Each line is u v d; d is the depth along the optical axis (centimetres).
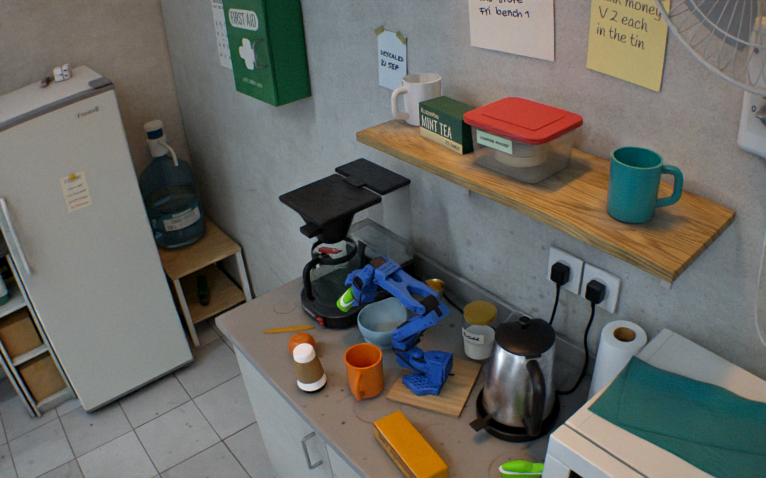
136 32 249.7
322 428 119.7
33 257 198.2
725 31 61.6
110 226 215.5
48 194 194.2
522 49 107.8
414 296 155.7
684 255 76.0
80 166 198.9
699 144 86.5
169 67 267.6
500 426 113.5
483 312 128.8
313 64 168.2
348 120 165.4
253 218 253.7
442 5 119.5
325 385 130.4
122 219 217.9
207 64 231.3
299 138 192.4
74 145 194.4
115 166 208.1
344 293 136.4
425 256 160.3
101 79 198.7
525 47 107.0
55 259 204.7
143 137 273.0
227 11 171.4
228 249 274.3
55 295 209.4
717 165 85.1
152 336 245.7
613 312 114.2
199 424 237.7
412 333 118.5
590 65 97.3
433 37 125.7
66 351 220.3
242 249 281.6
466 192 137.1
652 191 80.8
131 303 233.4
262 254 261.9
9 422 236.2
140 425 237.6
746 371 86.6
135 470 216.1
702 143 85.9
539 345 104.9
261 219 246.6
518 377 106.4
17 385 229.7
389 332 135.3
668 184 93.6
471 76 121.7
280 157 209.2
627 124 96.5
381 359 123.7
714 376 87.0
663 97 88.6
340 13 148.3
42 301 206.4
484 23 112.4
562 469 82.7
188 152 291.9
